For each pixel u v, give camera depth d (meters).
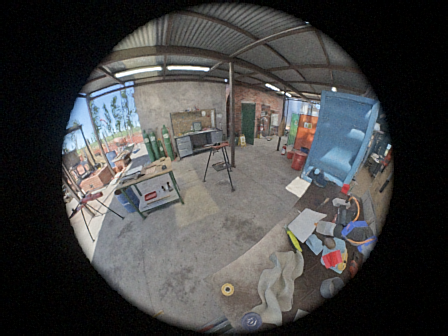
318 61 0.946
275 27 0.532
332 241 0.348
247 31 0.727
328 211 0.557
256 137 6.148
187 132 3.379
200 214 1.579
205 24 0.573
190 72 2.476
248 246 1.104
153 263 0.786
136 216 1.373
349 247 0.269
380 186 0.290
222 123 4.441
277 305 0.153
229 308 0.189
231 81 1.760
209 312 0.409
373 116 0.558
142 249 0.906
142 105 2.341
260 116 5.556
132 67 1.118
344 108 0.989
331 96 1.118
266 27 0.572
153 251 0.929
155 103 2.573
